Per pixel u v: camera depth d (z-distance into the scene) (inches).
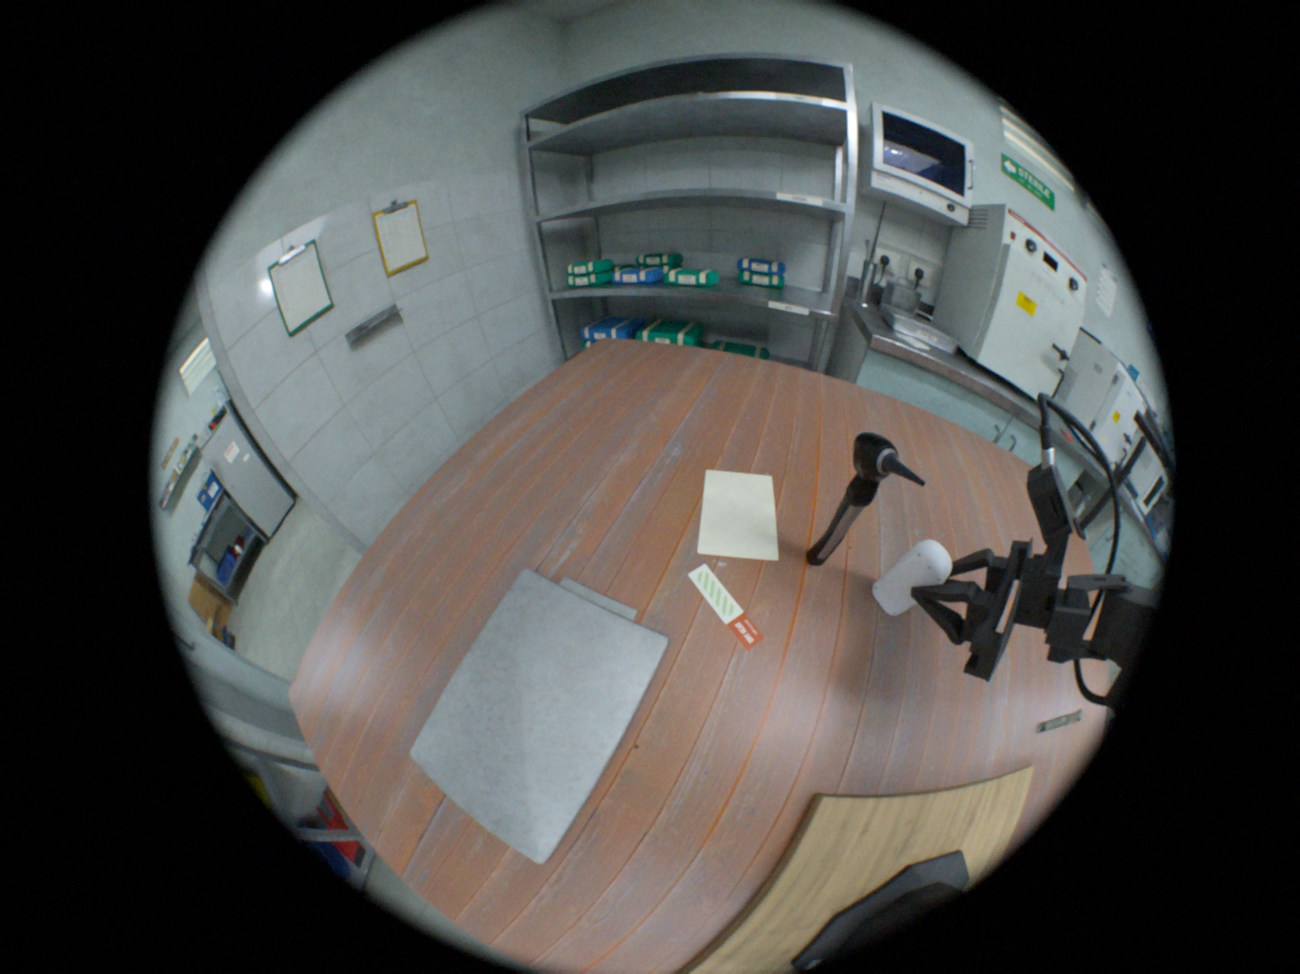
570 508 14.25
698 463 15.97
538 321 46.29
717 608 10.56
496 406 44.52
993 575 5.22
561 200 36.41
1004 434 18.91
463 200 21.69
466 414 39.13
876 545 11.73
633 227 41.79
